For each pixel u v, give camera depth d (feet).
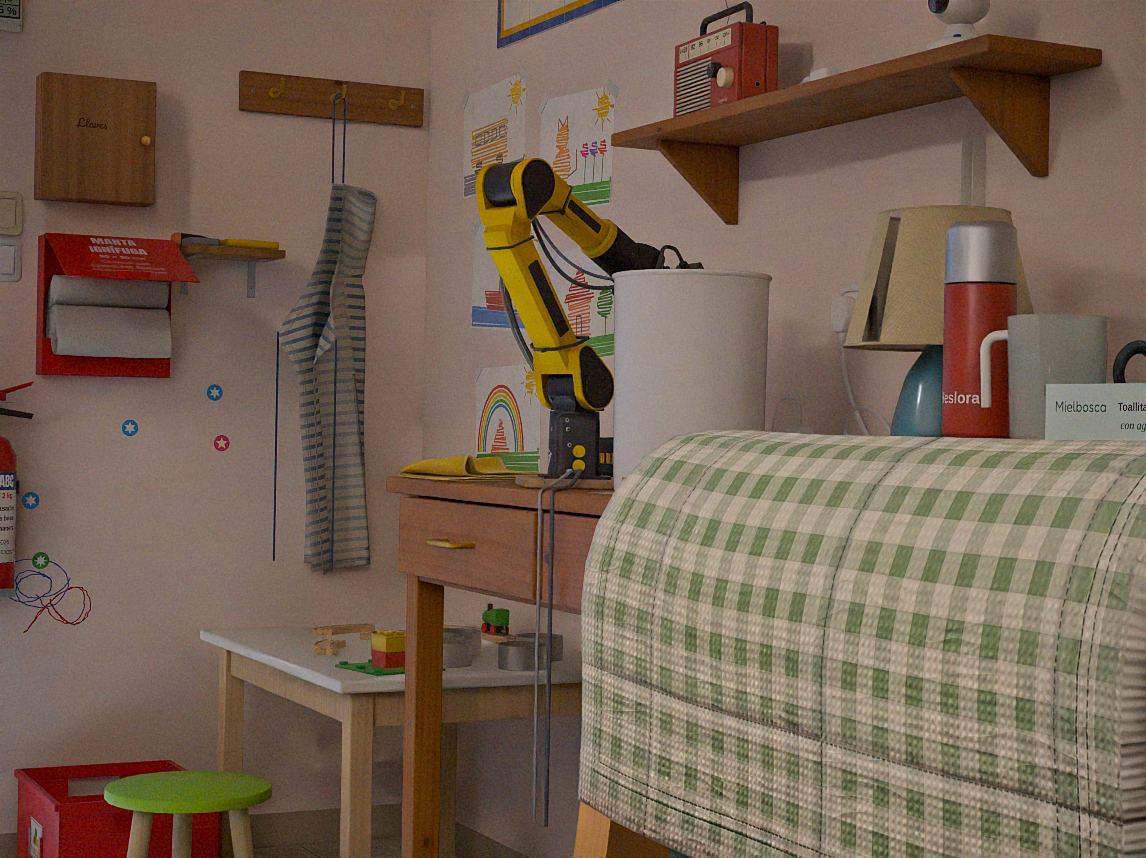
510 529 8.329
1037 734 1.901
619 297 7.804
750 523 2.399
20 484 12.327
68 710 12.479
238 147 12.948
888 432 8.681
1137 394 5.368
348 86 13.226
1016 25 7.941
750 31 9.126
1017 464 2.077
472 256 12.849
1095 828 1.834
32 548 12.365
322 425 12.964
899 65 7.720
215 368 12.893
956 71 7.552
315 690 10.537
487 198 8.323
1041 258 7.779
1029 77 7.697
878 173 8.781
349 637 11.801
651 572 2.546
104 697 12.583
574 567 7.779
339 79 13.265
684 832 2.466
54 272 12.399
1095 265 7.498
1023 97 7.685
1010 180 7.958
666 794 2.501
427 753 9.588
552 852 11.634
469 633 10.991
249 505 13.009
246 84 12.901
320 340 12.794
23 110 12.310
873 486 2.241
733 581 2.386
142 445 12.678
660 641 2.512
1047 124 7.741
